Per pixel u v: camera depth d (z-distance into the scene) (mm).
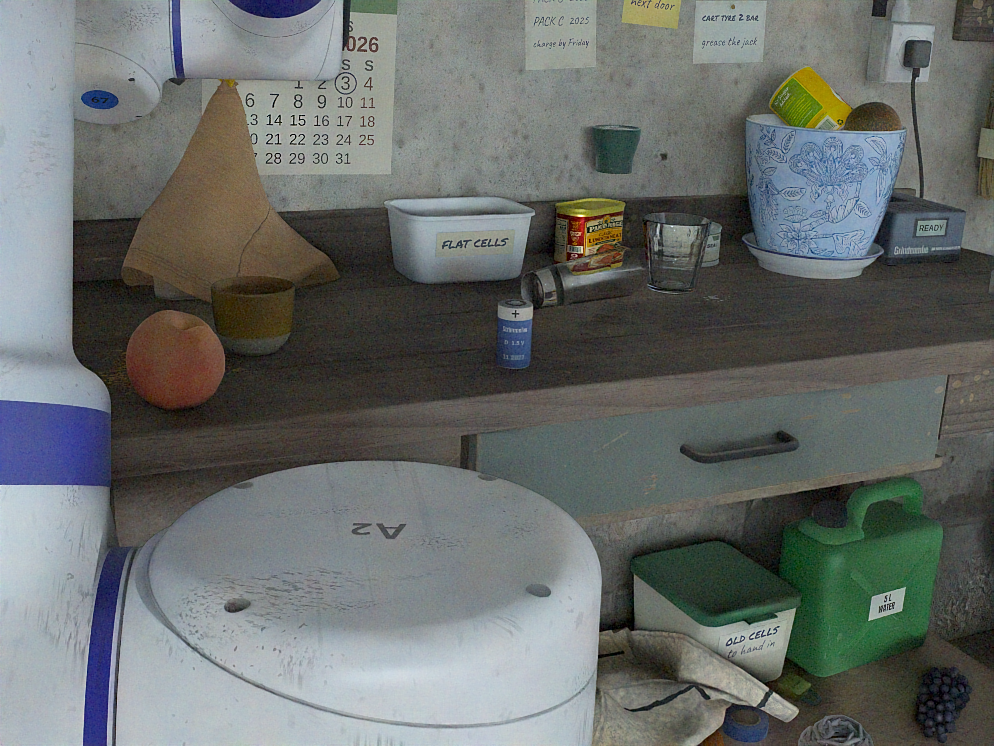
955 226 1689
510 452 1133
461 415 1067
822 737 1581
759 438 1258
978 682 1790
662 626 1778
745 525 1988
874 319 1386
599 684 1691
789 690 1724
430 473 477
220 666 363
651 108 1691
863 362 1251
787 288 1519
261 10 952
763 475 1274
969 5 1854
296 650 354
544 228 1649
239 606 375
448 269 1460
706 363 1192
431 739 361
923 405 1346
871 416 1317
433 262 1450
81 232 1394
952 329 1357
